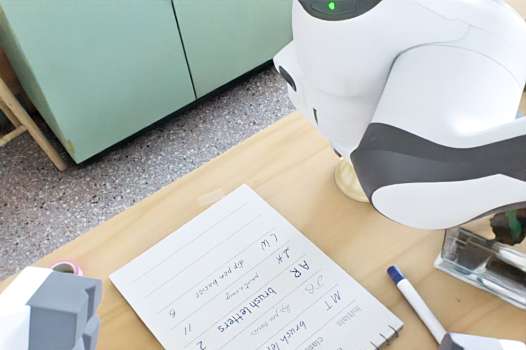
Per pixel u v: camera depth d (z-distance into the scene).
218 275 0.687
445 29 0.448
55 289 0.118
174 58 2.001
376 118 0.463
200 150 2.117
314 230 0.721
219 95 2.286
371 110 0.540
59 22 1.706
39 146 2.224
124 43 1.862
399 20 0.447
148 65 1.959
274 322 0.643
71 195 2.054
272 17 2.140
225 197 0.758
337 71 0.485
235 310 0.657
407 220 0.456
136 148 2.160
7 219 2.020
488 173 0.391
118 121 2.019
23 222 2.004
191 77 2.091
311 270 0.677
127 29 1.840
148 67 1.963
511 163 0.377
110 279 0.707
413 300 0.637
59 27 1.714
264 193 0.766
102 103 1.942
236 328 0.643
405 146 0.423
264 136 0.828
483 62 0.443
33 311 0.112
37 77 1.763
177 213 0.761
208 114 2.228
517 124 0.378
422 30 0.451
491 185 0.399
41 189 2.088
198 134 2.168
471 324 0.625
